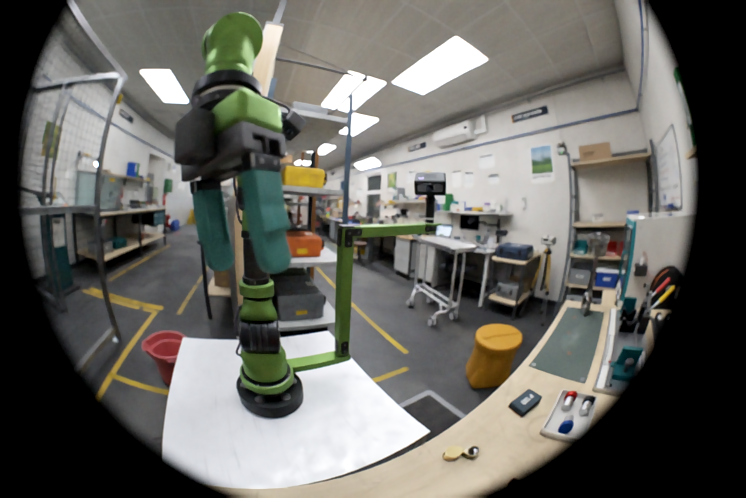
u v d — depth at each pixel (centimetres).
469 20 139.8
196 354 39.3
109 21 72.2
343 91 298.7
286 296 112.4
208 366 36.4
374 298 266.7
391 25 164.3
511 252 191.9
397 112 365.7
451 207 346.7
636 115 86.3
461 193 345.8
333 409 31.8
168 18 113.4
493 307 206.3
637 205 89.2
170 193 512.7
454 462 9.6
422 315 213.0
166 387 53.0
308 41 190.1
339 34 180.6
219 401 25.4
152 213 305.2
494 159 289.3
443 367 117.8
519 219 241.9
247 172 13.4
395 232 56.5
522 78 202.5
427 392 92.5
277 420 25.2
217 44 15.0
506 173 268.6
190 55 180.0
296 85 282.5
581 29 90.1
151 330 98.6
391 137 512.6
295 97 319.9
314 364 41.6
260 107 14.6
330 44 196.2
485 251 220.8
